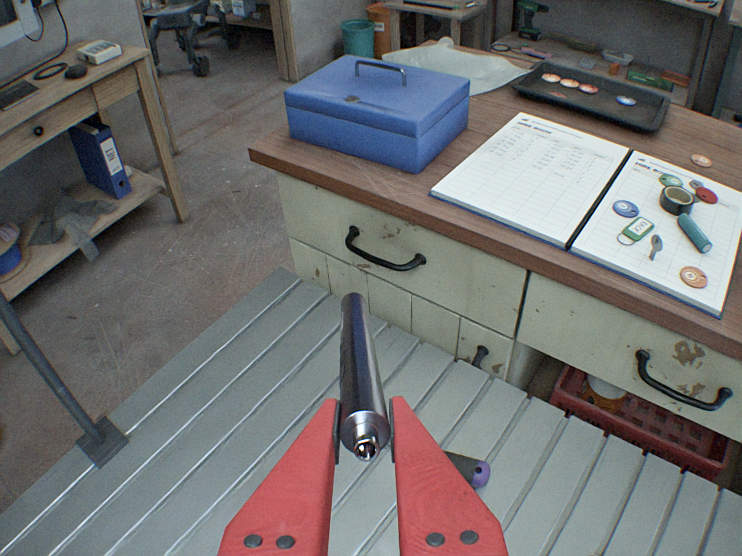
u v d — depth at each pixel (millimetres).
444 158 835
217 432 699
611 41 2742
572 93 994
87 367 1719
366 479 644
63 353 1767
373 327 824
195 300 1935
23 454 1459
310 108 837
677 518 564
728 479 895
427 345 794
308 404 728
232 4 3858
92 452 661
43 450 1473
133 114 2409
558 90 1004
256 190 2428
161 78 3570
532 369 1068
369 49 3250
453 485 137
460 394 728
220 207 2348
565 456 647
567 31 2868
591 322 703
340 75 876
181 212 2249
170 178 2127
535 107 956
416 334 969
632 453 639
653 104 958
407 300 925
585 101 968
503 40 2909
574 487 614
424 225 753
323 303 866
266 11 3913
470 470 612
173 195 2179
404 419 171
